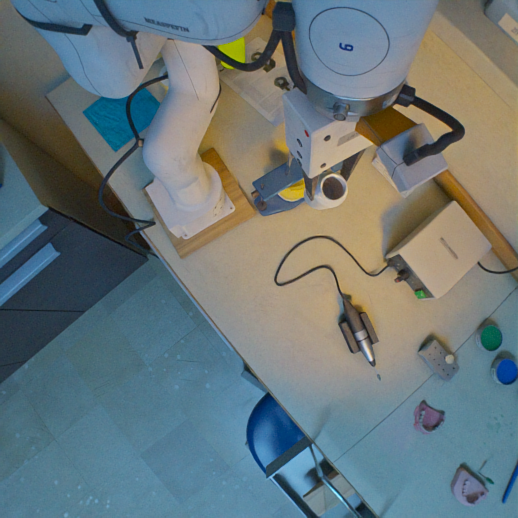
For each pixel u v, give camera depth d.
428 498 0.639
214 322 0.698
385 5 0.130
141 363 1.457
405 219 0.729
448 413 0.666
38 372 1.446
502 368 0.666
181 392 1.439
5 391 1.432
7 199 0.633
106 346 1.467
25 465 1.382
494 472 0.646
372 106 0.203
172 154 0.450
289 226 0.726
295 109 0.238
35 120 0.880
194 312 1.491
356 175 0.744
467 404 0.669
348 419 0.667
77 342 1.469
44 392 1.433
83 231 0.869
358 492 0.643
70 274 1.012
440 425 0.652
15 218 0.627
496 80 0.262
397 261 0.670
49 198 0.736
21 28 0.671
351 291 0.706
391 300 0.703
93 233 0.916
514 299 0.702
